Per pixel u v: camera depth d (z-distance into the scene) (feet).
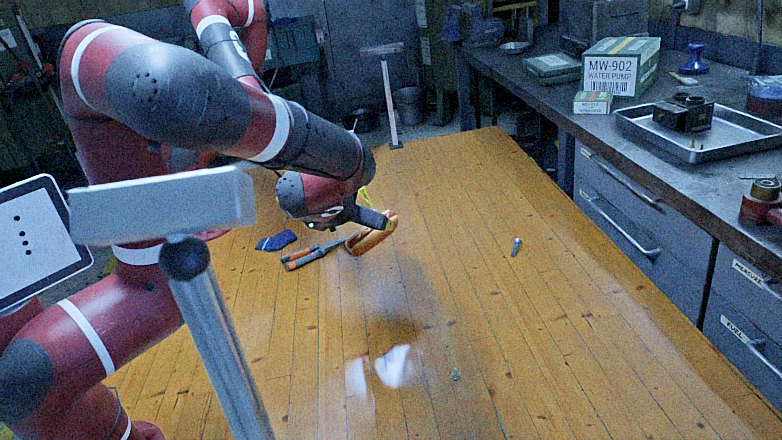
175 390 3.676
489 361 3.500
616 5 6.715
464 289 4.223
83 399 2.690
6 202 2.378
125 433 3.003
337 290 4.458
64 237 2.597
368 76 15.952
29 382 2.324
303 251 4.974
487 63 8.035
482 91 14.579
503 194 5.567
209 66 1.814
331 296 4.394
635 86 5.630
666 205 4.201
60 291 9.614
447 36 9.093
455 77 13.978
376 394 3.386
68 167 12.858
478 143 6.933
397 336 3.844
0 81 10.140
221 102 1.809
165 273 0.936
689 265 4.051
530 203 5.313
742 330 3.598
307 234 5.400
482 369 3.447
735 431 2.808
